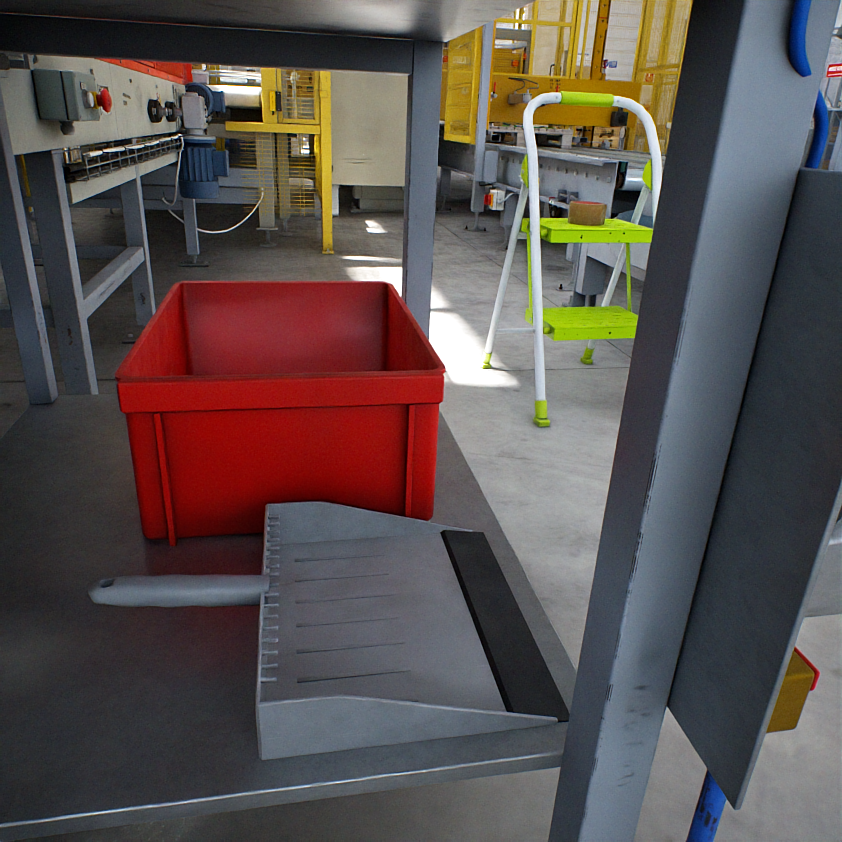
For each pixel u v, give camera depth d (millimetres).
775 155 275
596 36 6067
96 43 826
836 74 9551
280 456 647
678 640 377
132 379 588
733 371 313
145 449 620
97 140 1532
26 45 814
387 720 447
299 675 506
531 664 527
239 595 520
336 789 432
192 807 416
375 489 680
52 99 1164
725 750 345
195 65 4732
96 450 831
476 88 3944
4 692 484
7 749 442
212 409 605
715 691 351
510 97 5080
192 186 2721
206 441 628
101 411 939
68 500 724
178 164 2663
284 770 436
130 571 617
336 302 975
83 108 1207
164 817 415
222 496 653
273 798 426
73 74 1158
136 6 702
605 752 403
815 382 276
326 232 3584
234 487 651
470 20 698
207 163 2712
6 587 589
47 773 427
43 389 945
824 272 270
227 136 3472
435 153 946
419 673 512
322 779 431
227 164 2755
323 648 531
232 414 622
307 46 867
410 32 813
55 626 548
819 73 265
